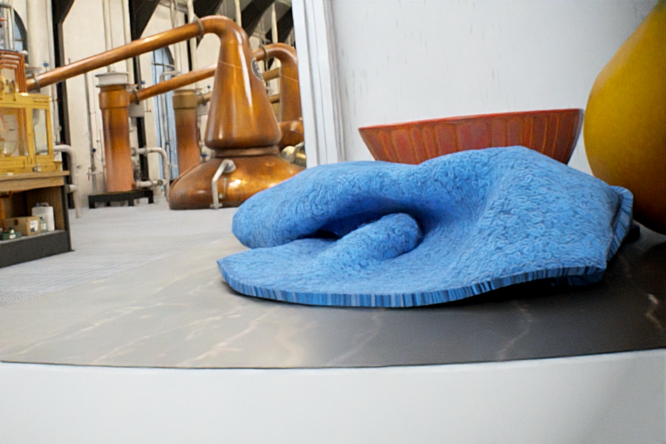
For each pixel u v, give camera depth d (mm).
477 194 310
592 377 185
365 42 813
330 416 209
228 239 577
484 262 265
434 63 789
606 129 334
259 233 426
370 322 258
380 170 346
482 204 308
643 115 310
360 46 814
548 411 189
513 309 250
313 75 798
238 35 15481
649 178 321
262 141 15119
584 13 733
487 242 272
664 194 319
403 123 570
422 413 200
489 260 265
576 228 262
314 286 307
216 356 232
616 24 723
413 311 268
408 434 201
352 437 207
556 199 274
